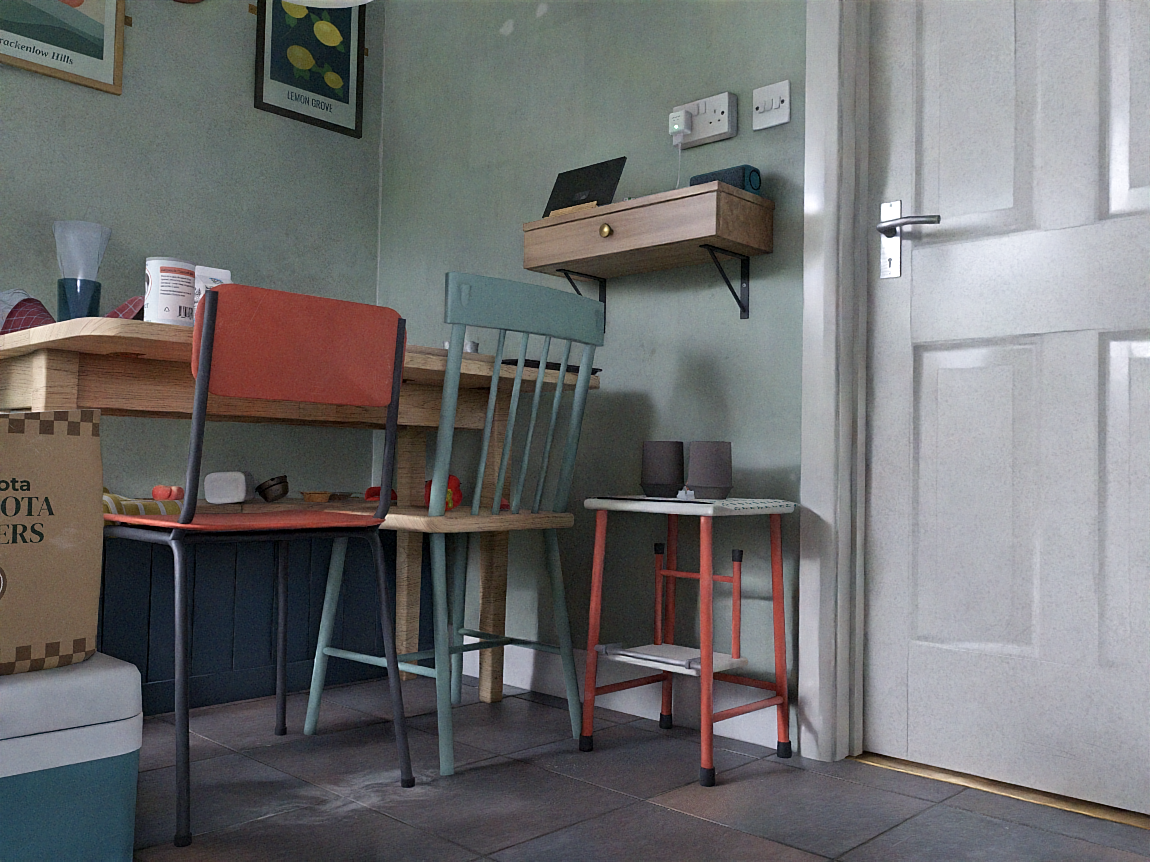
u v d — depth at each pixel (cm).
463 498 268.8
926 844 149.0
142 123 249.3
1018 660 176.3
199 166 259.9
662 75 227.1
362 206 296.3
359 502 252.5
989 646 180.6
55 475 103.2
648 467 195.4
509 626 254.4
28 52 229.6
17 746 96.0
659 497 195.1
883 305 196.5
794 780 178.6
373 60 299.7
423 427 254.3
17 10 228.0
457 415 226.8
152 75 251.3
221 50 264.7
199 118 260.1
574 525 240.3
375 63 300.2
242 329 152.4
